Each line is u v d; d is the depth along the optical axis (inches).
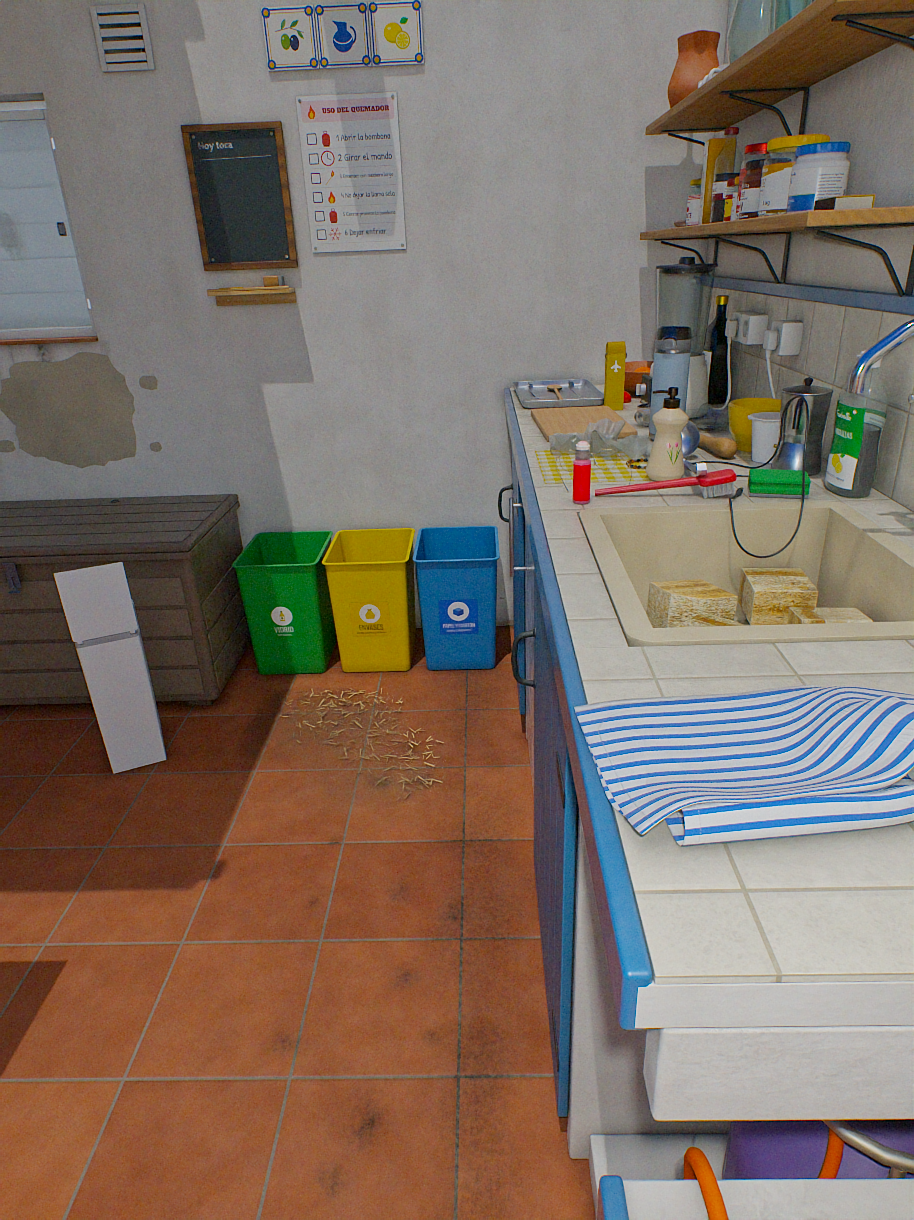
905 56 50.75
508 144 91.12
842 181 54.06
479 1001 58.72
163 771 86.94
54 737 94.10
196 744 91.59
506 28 86.42
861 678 31.70
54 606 92.81
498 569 113.81
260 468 107.98
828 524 51.68
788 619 47.40
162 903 68.94
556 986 45.71
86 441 106.73
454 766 85.76
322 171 92.44
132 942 65.09
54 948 64.82
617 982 20.16
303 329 100.16
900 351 51.46
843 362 59.56
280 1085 53.32
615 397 85.27
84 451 107.32
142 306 99.29
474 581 99.41
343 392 103.44
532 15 85.89
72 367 102.59
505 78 88.39
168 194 93.87
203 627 94.40
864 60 56.05
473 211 94.13
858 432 51.83
